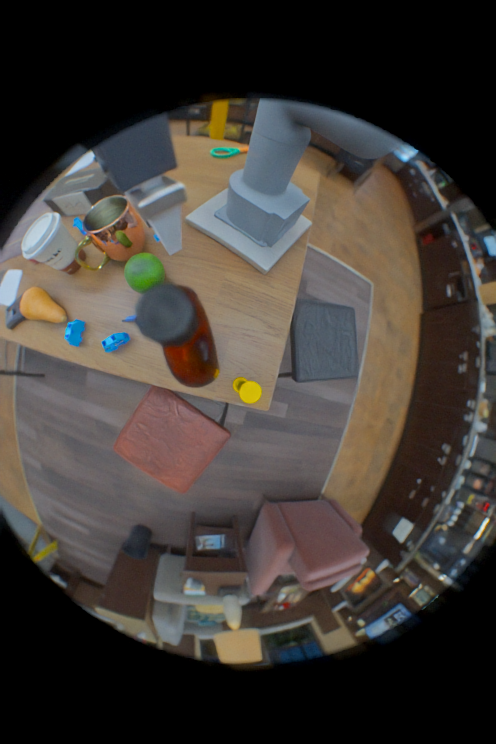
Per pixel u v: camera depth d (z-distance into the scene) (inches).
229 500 50.48
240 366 11.48
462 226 30.31
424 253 60.40
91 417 38.70
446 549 25.20
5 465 25.31
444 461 41.80
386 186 59.85
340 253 52.59
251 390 7.81
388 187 60.41
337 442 58.21
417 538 37.34
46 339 7.79
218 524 50.42
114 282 8.92
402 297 62.51
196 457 21.38
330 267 51.93
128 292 9.28
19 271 5.54
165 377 10.42
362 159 31.24
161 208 2.17
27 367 30.51
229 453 49.12
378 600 33.83
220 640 11.83
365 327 57.21
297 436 53.86
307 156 45.44
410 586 30.62
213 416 47.19
